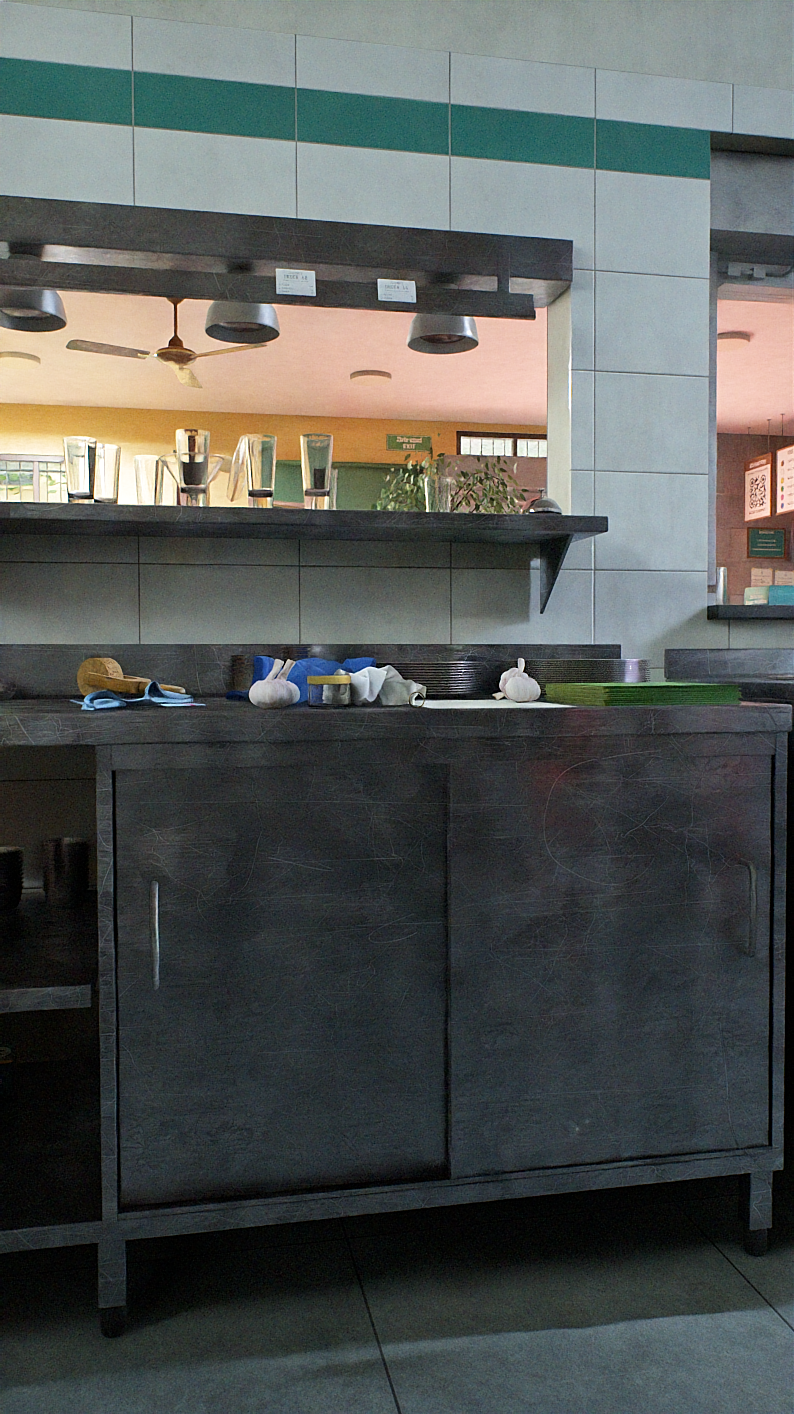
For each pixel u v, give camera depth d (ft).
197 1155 4.839
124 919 4.740
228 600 6.739
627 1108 5.174
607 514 7.223
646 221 7.208
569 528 6.463
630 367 7.220
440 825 5.014
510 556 7.097
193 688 6.630
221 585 6.727
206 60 6.600
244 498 29.740
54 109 6.434
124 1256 4.800
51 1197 4.891
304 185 6.745
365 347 23.542
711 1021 5.247
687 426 7.317
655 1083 5.199
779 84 7.384
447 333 6.919
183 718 4.610
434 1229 5.731
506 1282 5.239
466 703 5.478
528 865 5.031
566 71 7.061
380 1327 4.888
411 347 7.263
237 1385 4.499
